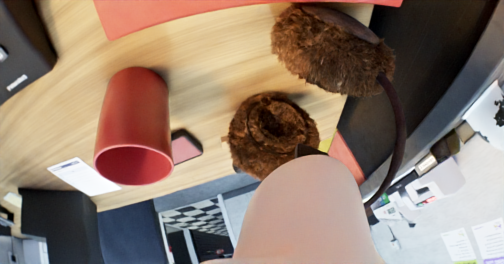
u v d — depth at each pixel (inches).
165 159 7.41
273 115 11.08
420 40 7.84
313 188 2.60
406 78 9.72
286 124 11.02
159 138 5.97
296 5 6.91
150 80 6.93
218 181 90.00
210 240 187.44
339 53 5.50
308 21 5.97
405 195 31.44
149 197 16.24
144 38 6.13
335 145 22.35
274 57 9.60
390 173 5.45
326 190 2.54
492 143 5.98
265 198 2.91
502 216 16.53
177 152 11.70
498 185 18.04
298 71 6.25
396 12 8.52
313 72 5.86
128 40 5.83
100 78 6.24
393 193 31.65
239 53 8.65
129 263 21.28
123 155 7.02
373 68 5.74
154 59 7.03
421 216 38.96
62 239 7.29
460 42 5.73
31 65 3.03
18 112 3.94
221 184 94.10
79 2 3.60
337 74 5.64
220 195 103.92
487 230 19.43
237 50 8.48
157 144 5.74
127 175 6.68
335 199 2.41
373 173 14.67
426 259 37.32
